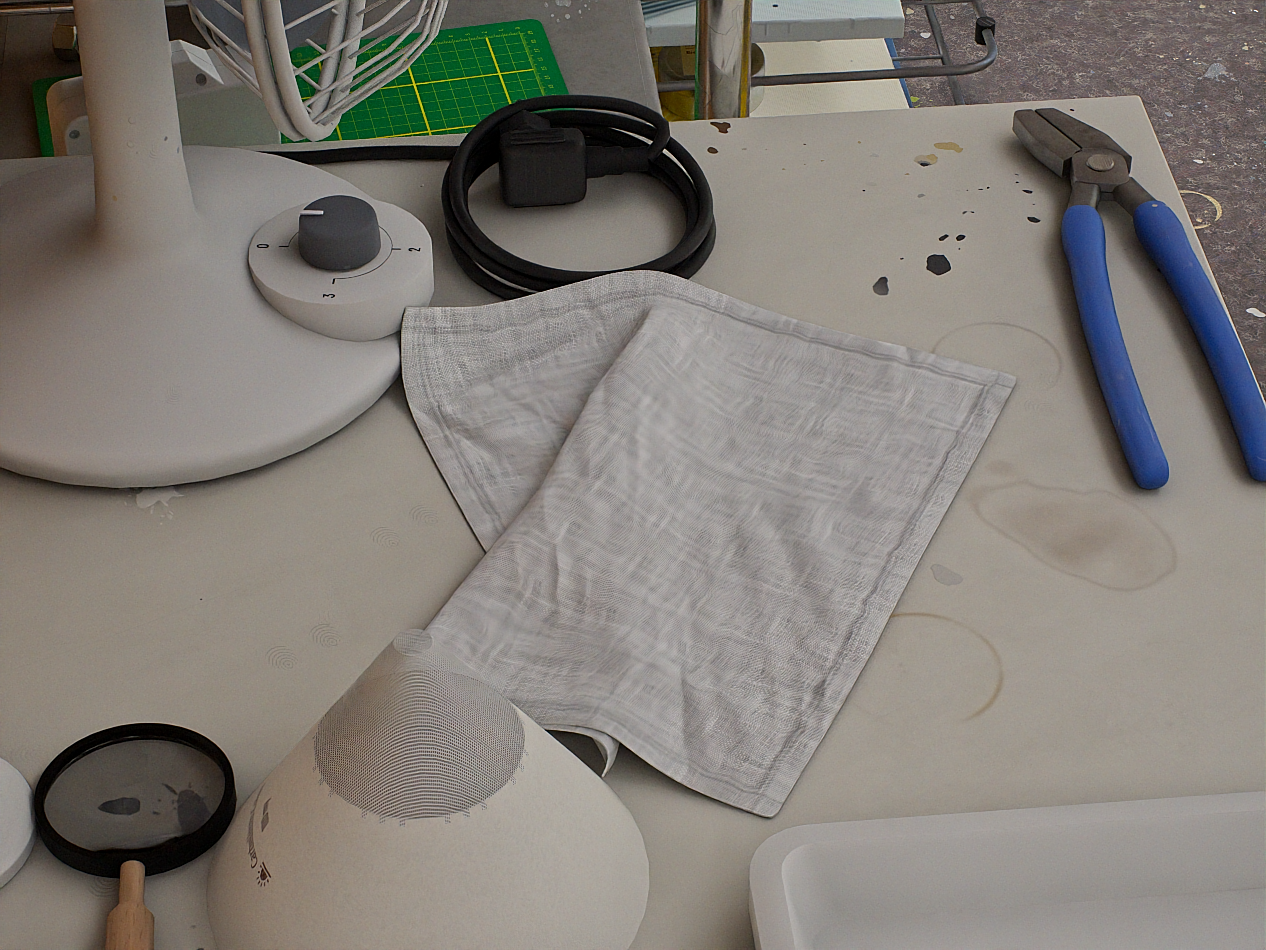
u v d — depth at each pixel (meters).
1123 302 1.239
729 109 1.362
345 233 1.180
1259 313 2.695
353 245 1.182
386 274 1.187
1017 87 2.974
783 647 1.081
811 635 1.085
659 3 2.444
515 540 1.104
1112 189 1.282
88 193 1.243
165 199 1.172
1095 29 3.055
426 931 0.940
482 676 1.067
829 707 1.057
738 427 1.176
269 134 1.678
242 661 1.079
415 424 1.180
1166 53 3.020
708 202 1.264
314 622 1.094
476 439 1.170
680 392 1.177
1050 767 1.038
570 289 1.222
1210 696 1.064
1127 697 1.064
